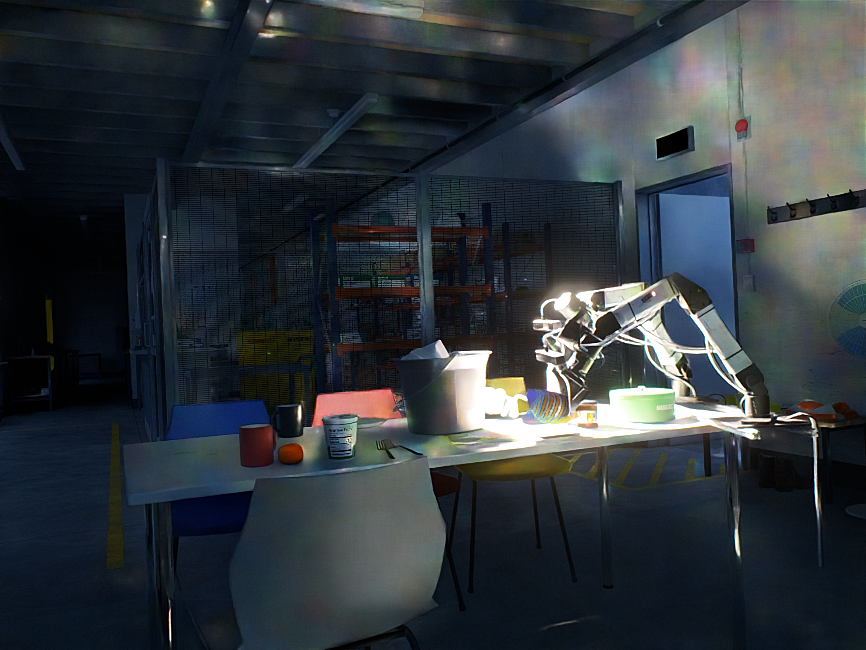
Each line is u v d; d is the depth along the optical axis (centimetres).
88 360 2172.2
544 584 292.4
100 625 270.1
